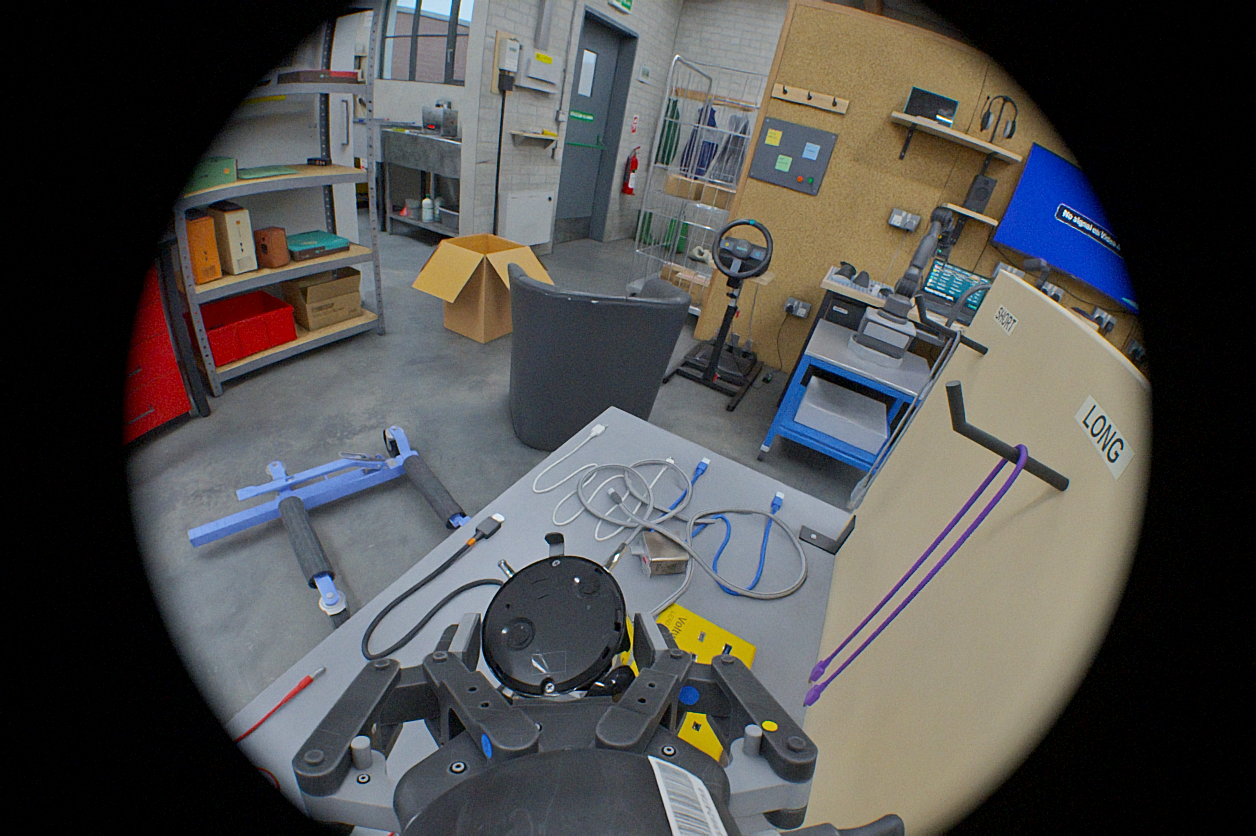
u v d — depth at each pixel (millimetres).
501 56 2682
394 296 2782
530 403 1680
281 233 1696
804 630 514
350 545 1282
